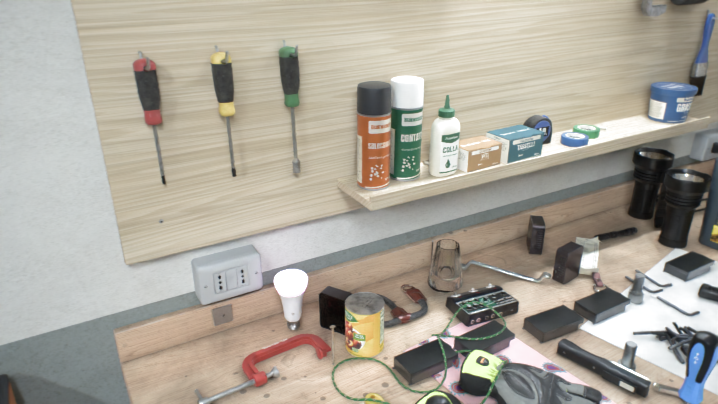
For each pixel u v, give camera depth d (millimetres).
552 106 1398
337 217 1236
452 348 1114
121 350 1073
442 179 1122
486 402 985
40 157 904
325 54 1045
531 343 1134
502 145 1231
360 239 1291
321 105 1079
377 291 1303
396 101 1085
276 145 1062
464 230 1428
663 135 1438
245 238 1141
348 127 1127
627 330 1171
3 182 891
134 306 1075
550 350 1115
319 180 1138
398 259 1346
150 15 877
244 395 1005
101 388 1102
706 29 1560
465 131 1286
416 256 1372
